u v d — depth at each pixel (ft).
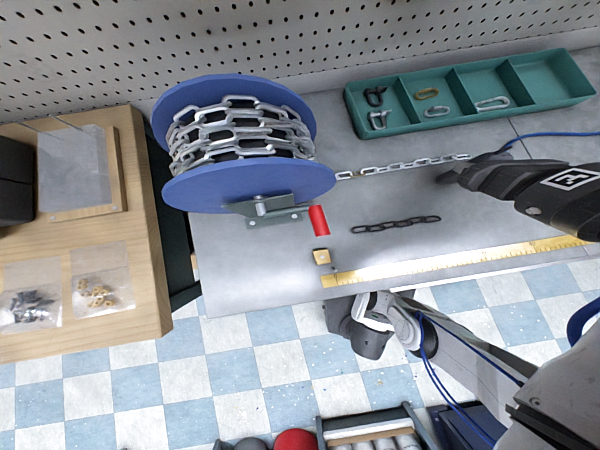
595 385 0.286
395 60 1.256
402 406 3.339
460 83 1.280
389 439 2.902
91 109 1.248
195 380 3.507
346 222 1.211
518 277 3.692
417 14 0.994
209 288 1.157
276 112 0.683
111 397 3.493
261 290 1.146
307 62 1.165
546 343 3.462
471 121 1.289
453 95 1.348
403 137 1.314
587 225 0.531
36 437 3.404
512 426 0.321
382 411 3.327
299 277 1.155
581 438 0.258
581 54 1.403
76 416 3.450
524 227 1.174
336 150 1.310
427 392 3.368
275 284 1.151
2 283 1.036
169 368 3.558
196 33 0.915
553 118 1.310
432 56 1.273
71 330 0.980
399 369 3.449
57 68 0.968
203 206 0.846
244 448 3.123
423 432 2.817
